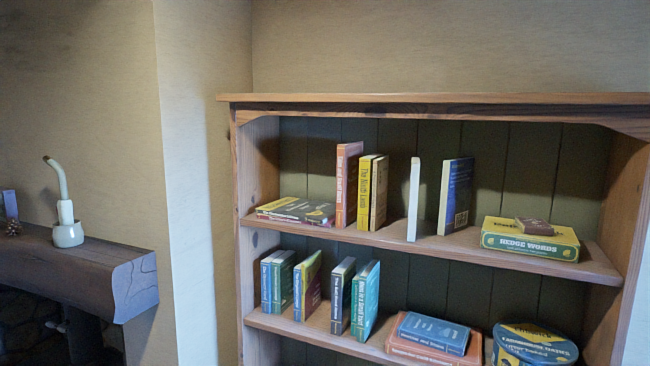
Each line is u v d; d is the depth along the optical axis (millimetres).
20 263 1118
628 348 997
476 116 801
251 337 1237
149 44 939
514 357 902
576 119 730
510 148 999
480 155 1032
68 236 1072
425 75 1083
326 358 1365
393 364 991
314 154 1238
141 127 1001
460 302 1127
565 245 820
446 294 1141
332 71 1195
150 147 1001
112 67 1005
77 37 1040
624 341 762
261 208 1135
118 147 1051
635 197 733
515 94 737
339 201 1013
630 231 741
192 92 1059
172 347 1109
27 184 1264
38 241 1125
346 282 1096
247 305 1197
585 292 987
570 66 939
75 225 1086
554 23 937
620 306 754
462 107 810
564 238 847
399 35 1092
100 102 1048
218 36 1136
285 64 1257
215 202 1195
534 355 890
